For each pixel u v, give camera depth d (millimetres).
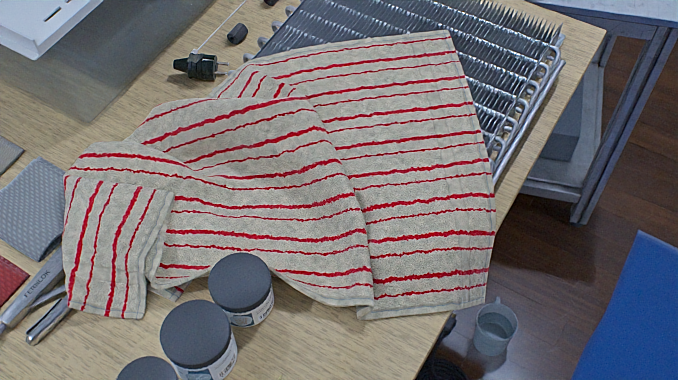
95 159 970
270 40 1075
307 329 864
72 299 864
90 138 1036
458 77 1016
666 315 1719
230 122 967
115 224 899
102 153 972
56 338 865
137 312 877
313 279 894
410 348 848
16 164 1013
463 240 883
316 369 836
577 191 1759
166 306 885
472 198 908
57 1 949
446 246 874
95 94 1083
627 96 1457
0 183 995
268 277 838
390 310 869
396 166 937
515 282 1779
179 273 900
